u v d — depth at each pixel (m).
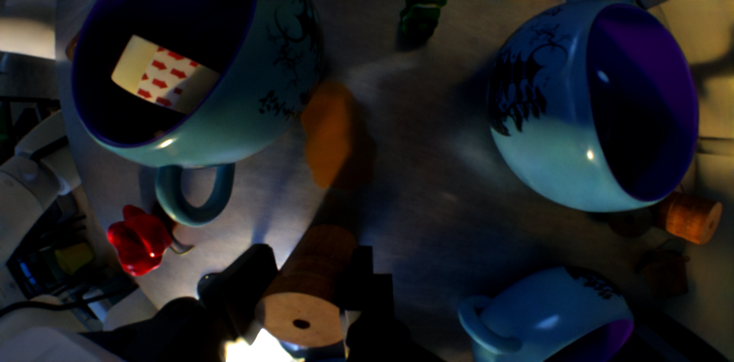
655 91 0.061
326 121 0.112
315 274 0.074
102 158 0.122
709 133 0.079
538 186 0.083
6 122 0.593
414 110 0.109
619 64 0.072
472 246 0.127
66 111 0.112
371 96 0.108
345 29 0.099
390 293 0.067
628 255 0.126
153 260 0.110
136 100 0.088
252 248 0.086
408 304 0.139
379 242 0.128
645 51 0.052
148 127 0.092
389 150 0.115
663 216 0.081
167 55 0.051
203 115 0.053
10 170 0.093
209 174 0.122
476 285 0.134
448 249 0.128
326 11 0.097
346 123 0.112
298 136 0.115
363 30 0.099
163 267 0.142
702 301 0.089
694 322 0.092
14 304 0.082
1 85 0.853
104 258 1.244
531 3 0.087
